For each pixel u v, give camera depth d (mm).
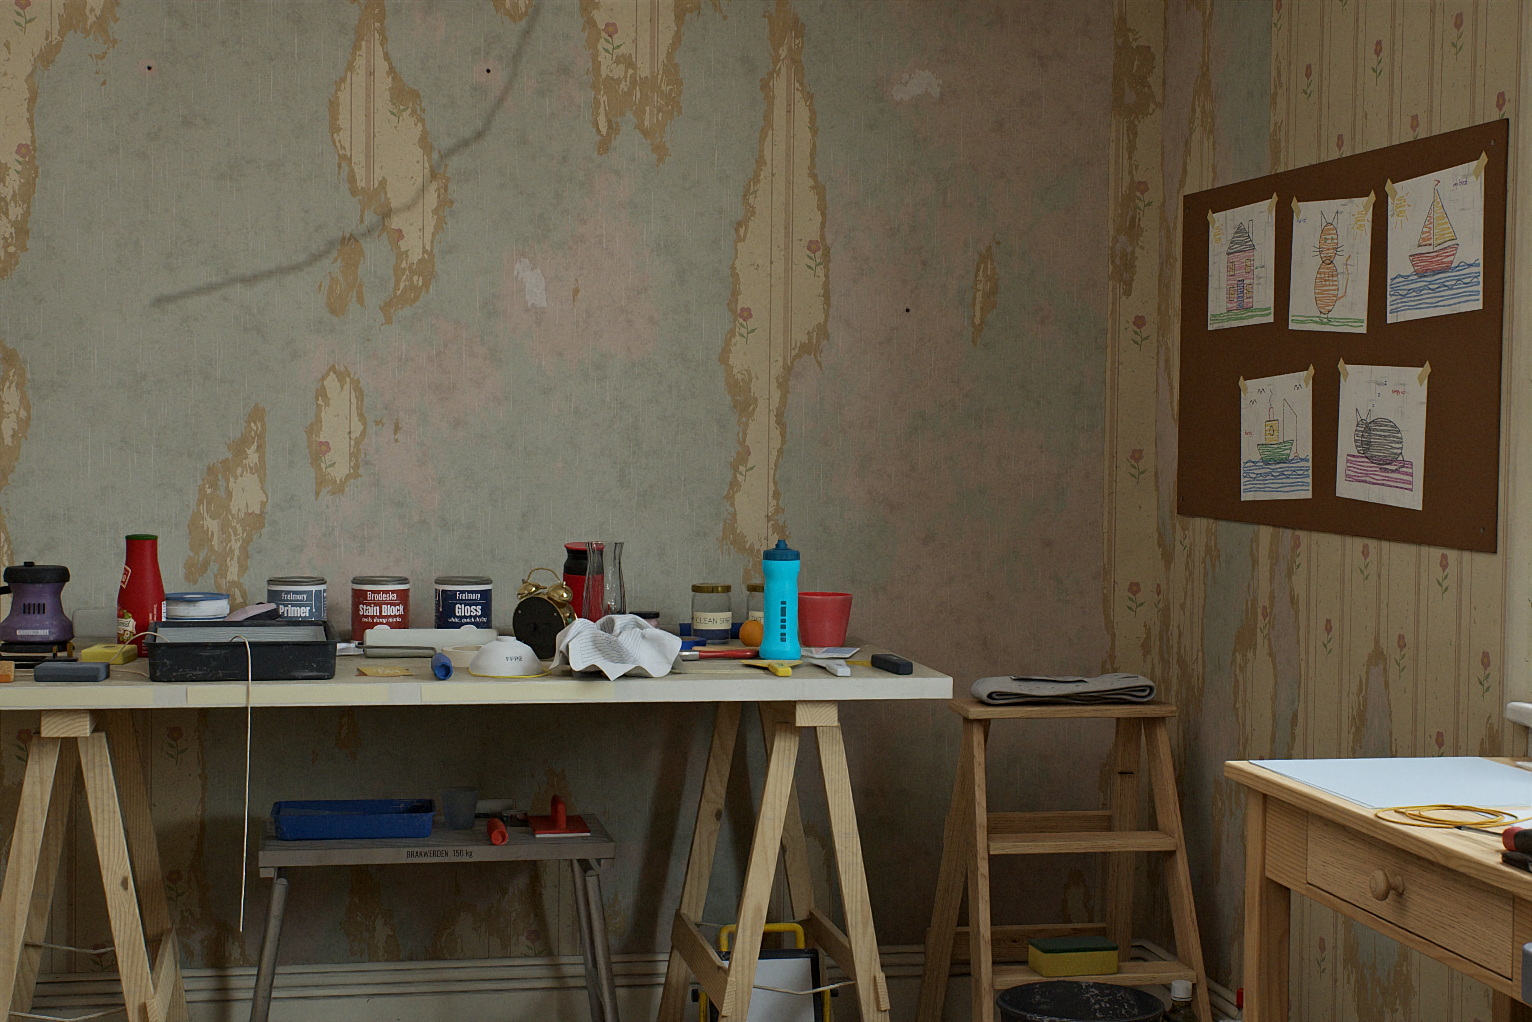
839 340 4611
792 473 4604
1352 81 3861
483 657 3874
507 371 4491
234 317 4391
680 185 4538
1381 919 2756
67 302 4334
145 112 4345
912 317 4636
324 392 4428
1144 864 4778
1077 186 4688
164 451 4378
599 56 4498
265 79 4383
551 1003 4538
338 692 3730
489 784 4519
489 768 4518
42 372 4331
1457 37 3513
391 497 4460
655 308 4539
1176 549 4623
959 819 4500
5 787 4351
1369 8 3802
